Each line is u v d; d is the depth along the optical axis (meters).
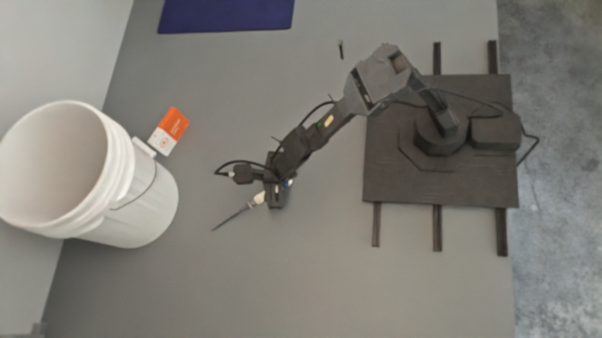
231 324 1.062
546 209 1.680
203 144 1.260
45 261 1.175
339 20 1.319
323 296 1.041
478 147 1.046
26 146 1.005
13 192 0.971
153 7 1.496
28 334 1.115
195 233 1.166
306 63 1.288
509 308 0.953
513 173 1.029
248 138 1.237
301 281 1.065
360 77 0.800
